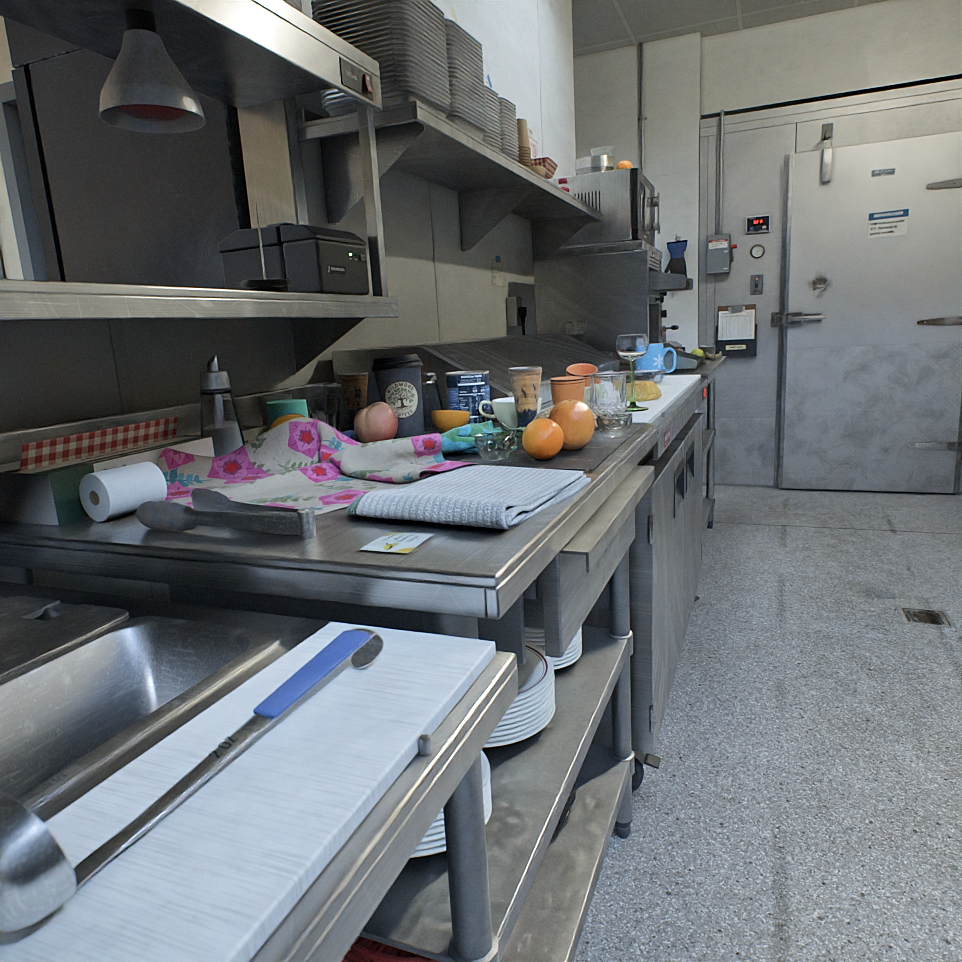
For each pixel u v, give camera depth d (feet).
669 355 8.804
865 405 13.789
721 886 4.560
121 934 0.967
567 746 3.506
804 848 4.843
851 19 13.073
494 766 3.379
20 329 3.218
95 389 3.585
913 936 4.120
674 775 5.697
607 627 5.015
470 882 2.267
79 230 5.906
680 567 6.434
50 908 0.949
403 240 6.544
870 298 13.375
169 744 1.425
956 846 4.785
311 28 3.903
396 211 6.408
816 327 13.821
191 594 3.184
